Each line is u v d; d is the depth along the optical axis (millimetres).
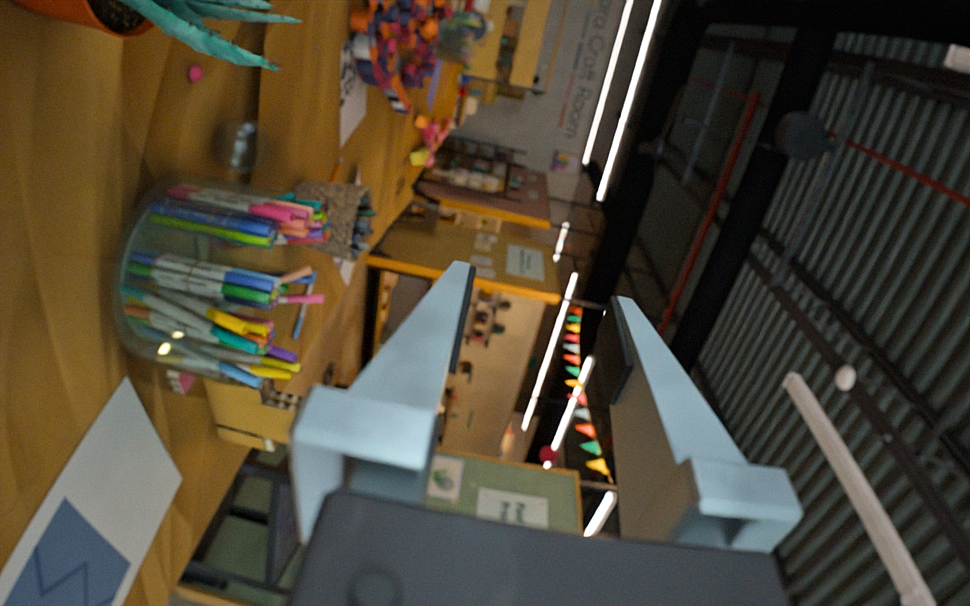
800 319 3001
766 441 3857
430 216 6719
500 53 9254
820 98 3856
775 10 3084
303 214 586
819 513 2991
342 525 62
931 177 2540
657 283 7002
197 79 567
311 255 1248
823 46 2842
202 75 572
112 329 524
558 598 60
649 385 108
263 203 584
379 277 6189
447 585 59
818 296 3471
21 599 386
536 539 67
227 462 935
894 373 2585
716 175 4789
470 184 8329
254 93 750
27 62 320
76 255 441
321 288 1399
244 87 712
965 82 1851
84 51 381
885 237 2913
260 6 357
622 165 10448
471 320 7268
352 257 1055
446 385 7913
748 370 4319
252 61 269
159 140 540
